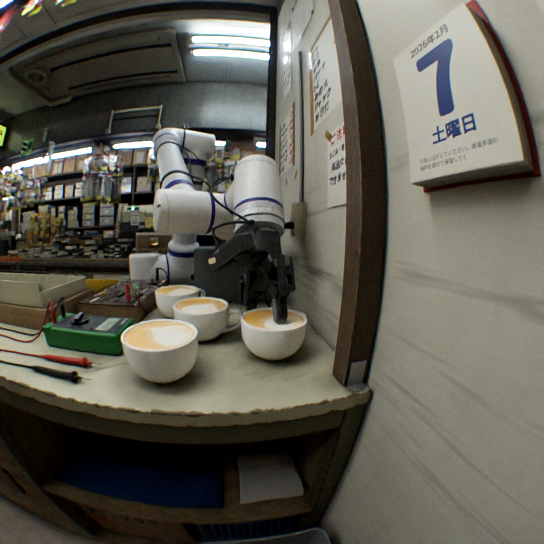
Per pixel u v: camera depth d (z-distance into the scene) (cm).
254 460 43.7
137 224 214.2
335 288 39.1
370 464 22.5
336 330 38.1
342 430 26.0
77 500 19.4
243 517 27.6
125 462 35.8
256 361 33.9
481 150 10.1
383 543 12.8
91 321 33.1
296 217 53.3
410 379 19.7
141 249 169.8
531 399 6.7
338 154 36.3
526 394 7.2
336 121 36.1
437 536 7.3
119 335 31.0
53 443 29.8
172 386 25.5
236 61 143.7
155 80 152.5
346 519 23.0
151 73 143.4
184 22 92.6
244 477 38.8
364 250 24.8
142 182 280.3
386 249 25.6
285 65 68.4
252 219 38.3
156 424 20.3
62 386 19.3
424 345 18.6
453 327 15.4
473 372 12.5
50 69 89.0
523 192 8.9
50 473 22.1
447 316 16.3
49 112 135.9
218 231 52.1
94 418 19.0
